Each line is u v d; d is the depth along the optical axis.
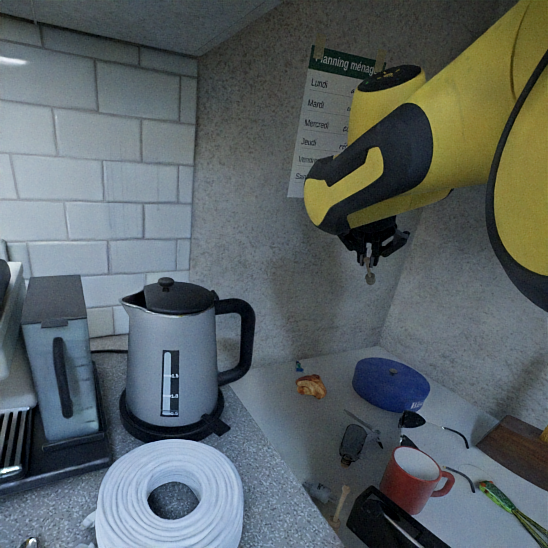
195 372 0.484
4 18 0.505
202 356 0.483
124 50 0.573
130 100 0.607
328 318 1.073
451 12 0.777
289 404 0.868
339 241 0.949
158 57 0.595
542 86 0.087
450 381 1.006
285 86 0.706
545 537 0.599
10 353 0.371
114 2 0.424
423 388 0.877
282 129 0.744
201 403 0.511
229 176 0.745
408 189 0.267
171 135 0.658
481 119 0.203
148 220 0.714
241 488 0.395
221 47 0.630
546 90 0.084
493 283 0.876
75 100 0.577
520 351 0.841
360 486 0.659
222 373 0.581
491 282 0.879
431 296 1.029
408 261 1.086
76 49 0.549
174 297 0.466
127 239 0.716
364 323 1.154
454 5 0.772
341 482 0.664
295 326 1.031
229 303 0.512
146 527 0.342
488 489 0.656
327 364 1.058
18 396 0.497
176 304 0.450
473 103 0.204
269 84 0.692
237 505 0.372
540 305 0.101
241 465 0.489
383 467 0.706
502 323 0.868
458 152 0.223
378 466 0.707
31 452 0.449
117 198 0.671
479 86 0.199
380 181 0.278
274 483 0.465
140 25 0.490
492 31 0.197
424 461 0.626
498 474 0.715
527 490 0.685
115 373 0.668
